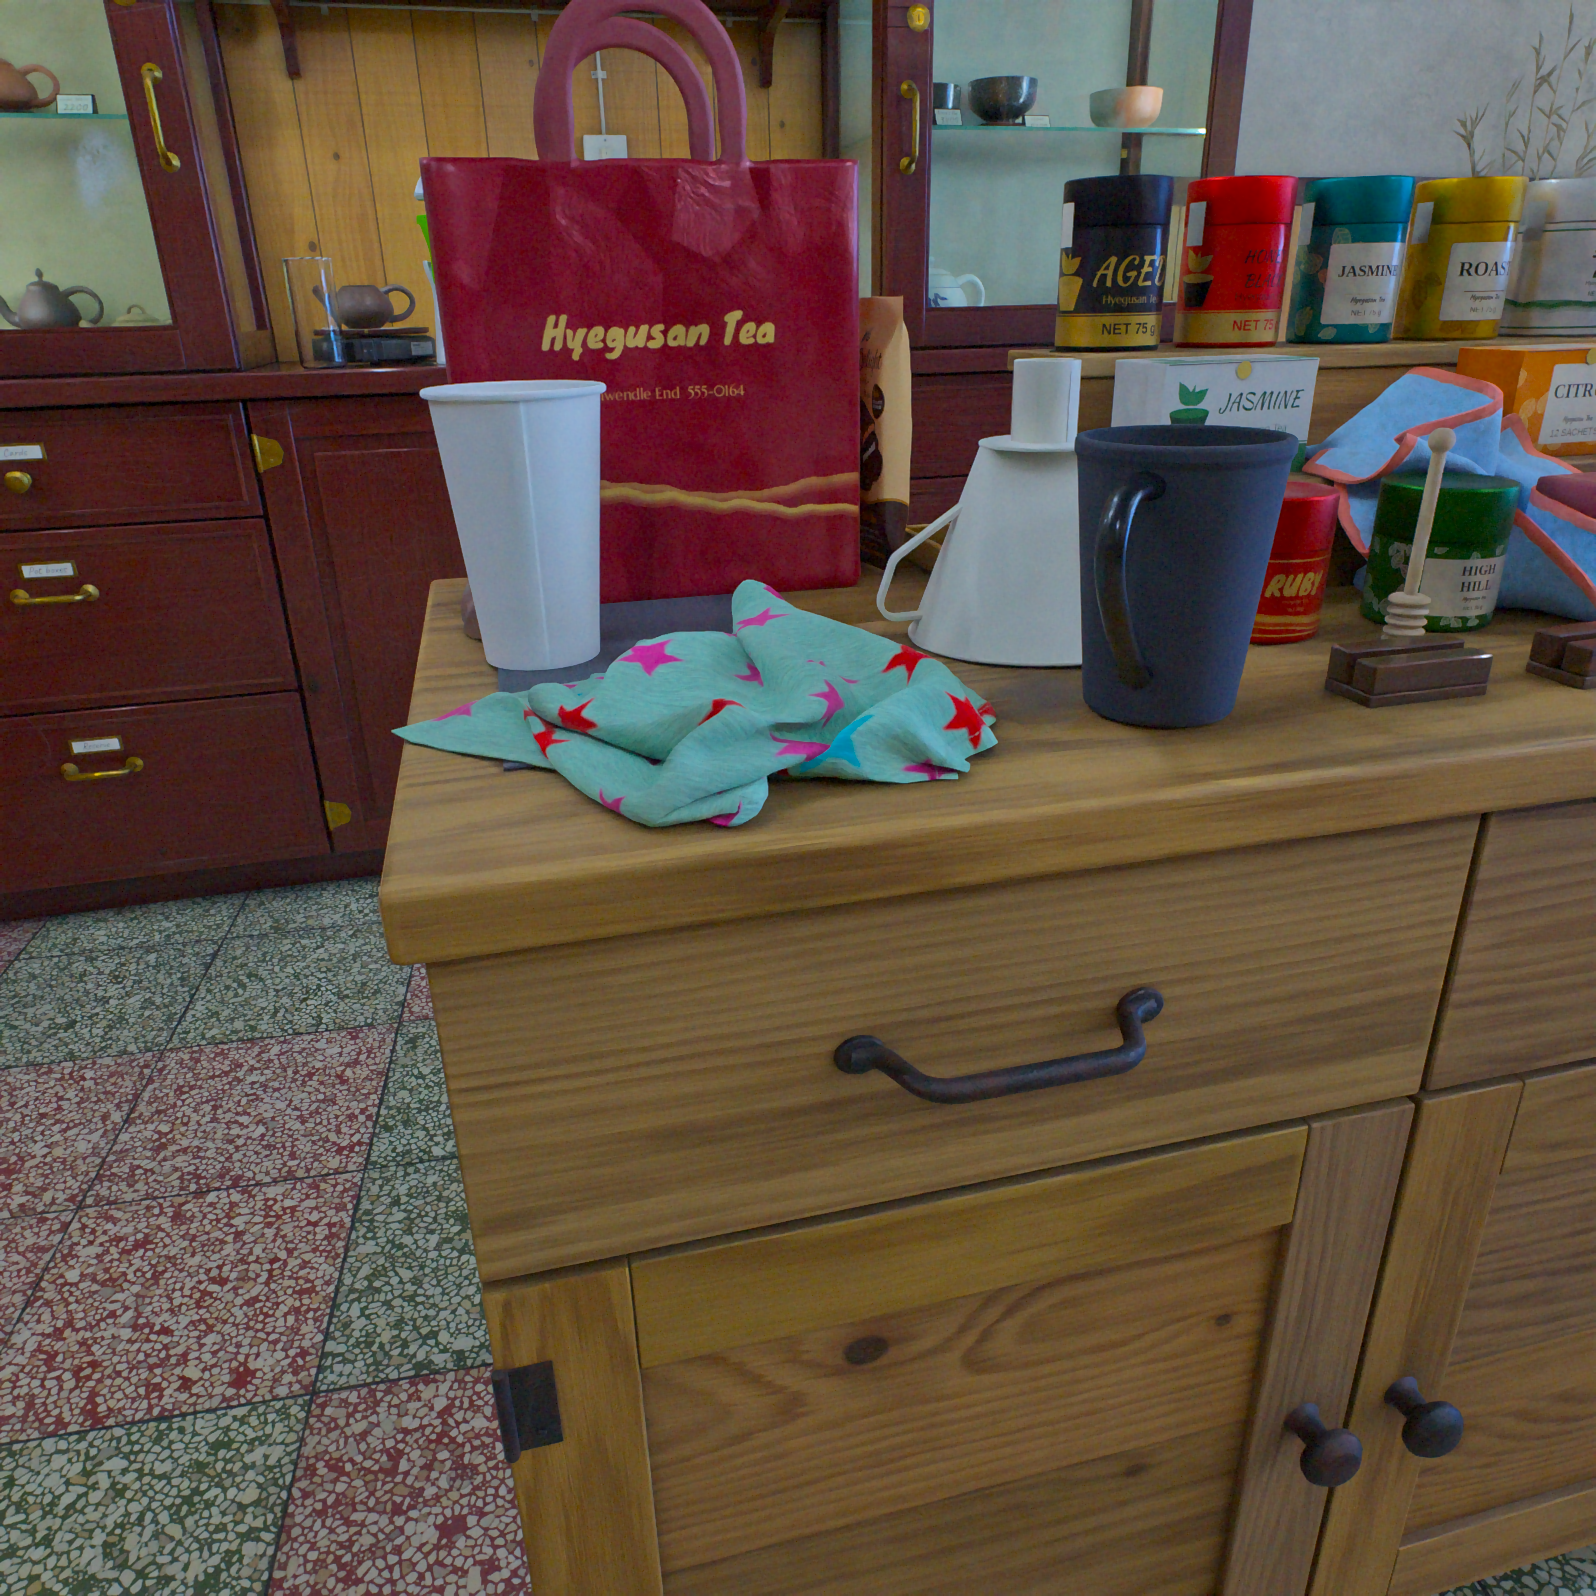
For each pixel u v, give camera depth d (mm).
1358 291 802
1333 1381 640
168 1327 1120
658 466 715
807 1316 522
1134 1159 539
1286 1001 523
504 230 647
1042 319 1898
